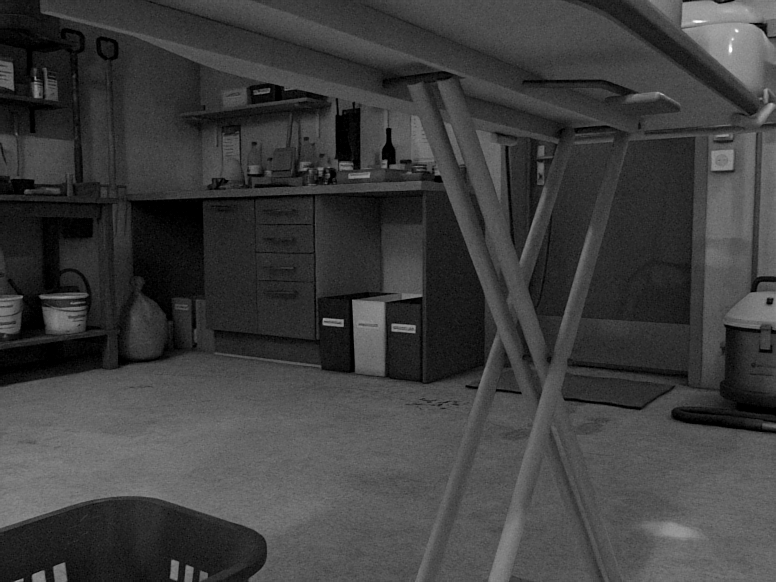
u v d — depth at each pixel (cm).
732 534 174.9
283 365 393.4
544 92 83.0
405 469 223.0
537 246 107.7
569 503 117.0
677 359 358.9
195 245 490.8
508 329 95.4
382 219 421.6
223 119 484.0
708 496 199.6
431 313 346.0
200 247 494.4
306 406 302.5
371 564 160.1
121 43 442.8
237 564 101.2
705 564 159.4
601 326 378.1
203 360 409.4
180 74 479.5
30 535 115.7
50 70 392.6
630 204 365.8
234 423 276.6
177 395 323.6
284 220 384.7
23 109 395.7
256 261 397.6
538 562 160.7
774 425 259.2
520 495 87.1
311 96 423.7
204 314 434.4
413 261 412.4
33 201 345.8
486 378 98.2
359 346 367.1
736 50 118.9
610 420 278.5
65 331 367.5
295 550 167.3
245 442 252.0
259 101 440.3
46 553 117.4
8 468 225.6
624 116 106.6
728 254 323.8
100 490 206.3
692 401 308.2
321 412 292.6
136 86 452.7
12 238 393.9
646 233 362.7
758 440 251.6
